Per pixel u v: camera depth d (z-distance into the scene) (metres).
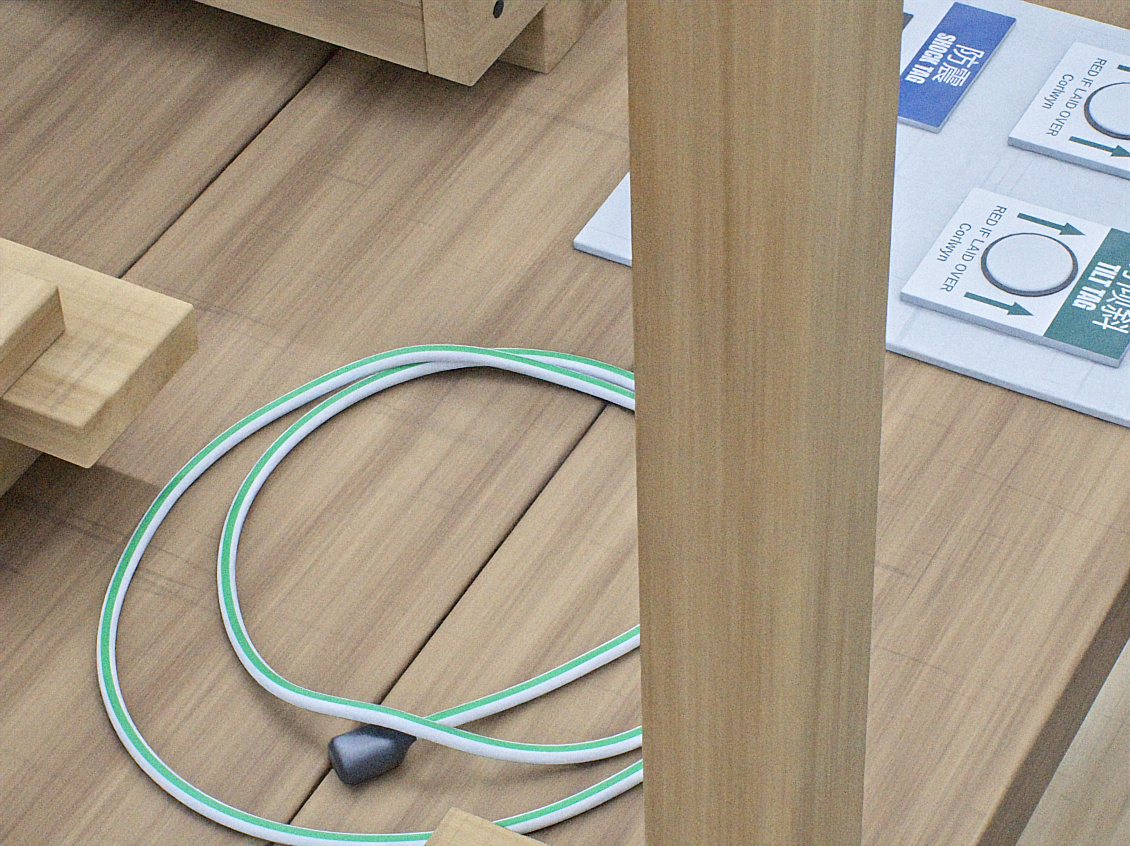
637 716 0.916
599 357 1.028
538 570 0.959
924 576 0.953
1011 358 1.016
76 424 0.921
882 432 0.999
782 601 0.678
